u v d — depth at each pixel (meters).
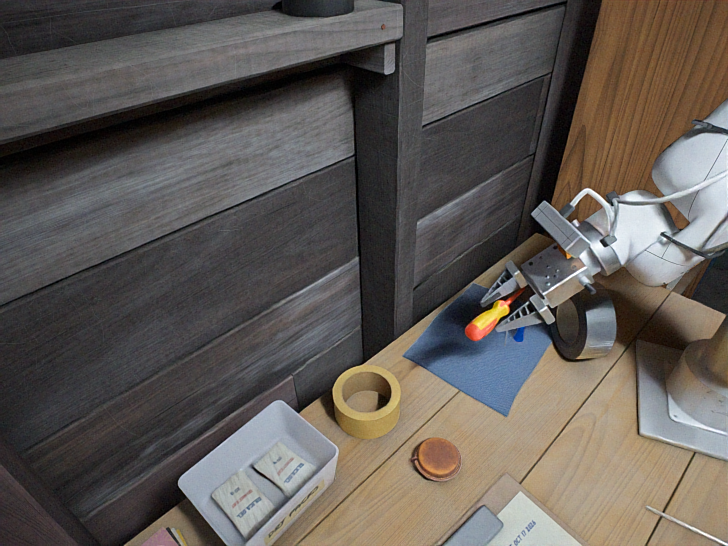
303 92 0.621
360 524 0.610
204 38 0.428
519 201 1.257
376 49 0.582
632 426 0.714
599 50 0.908
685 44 0.805
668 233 0.565
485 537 0.579
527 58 0.970
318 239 0.769
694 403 0.693
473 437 0.706
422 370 0.808
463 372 0.802
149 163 0.519
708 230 0.516
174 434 0.731
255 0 0.523
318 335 0.884
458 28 0.783
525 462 0.672
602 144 0.985
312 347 0.887
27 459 0.572
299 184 0.688
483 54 0.859
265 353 0.799
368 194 0.758
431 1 0.712
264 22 0.479
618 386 0.773
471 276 1.254
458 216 1.060
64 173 0.464
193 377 0.707
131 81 0.381
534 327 0.882
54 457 0.598
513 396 0.760
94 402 0.603
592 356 0.773
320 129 0.669
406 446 0.696
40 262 0.484
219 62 0.425
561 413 0.735
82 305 0.536
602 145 0.986
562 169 1.075
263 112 0.592
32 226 0.464
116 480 0.689
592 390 0.768
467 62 0.836
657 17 0.817
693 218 0.533
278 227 0.696
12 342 0.499
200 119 0.538
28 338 0.509
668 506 0.619
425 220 0.970
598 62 0.919
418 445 0.685
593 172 1.026
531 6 0.902
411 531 0.602
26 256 0.472
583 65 1.007
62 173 0.462
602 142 0.983
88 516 0.682
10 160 0.434
